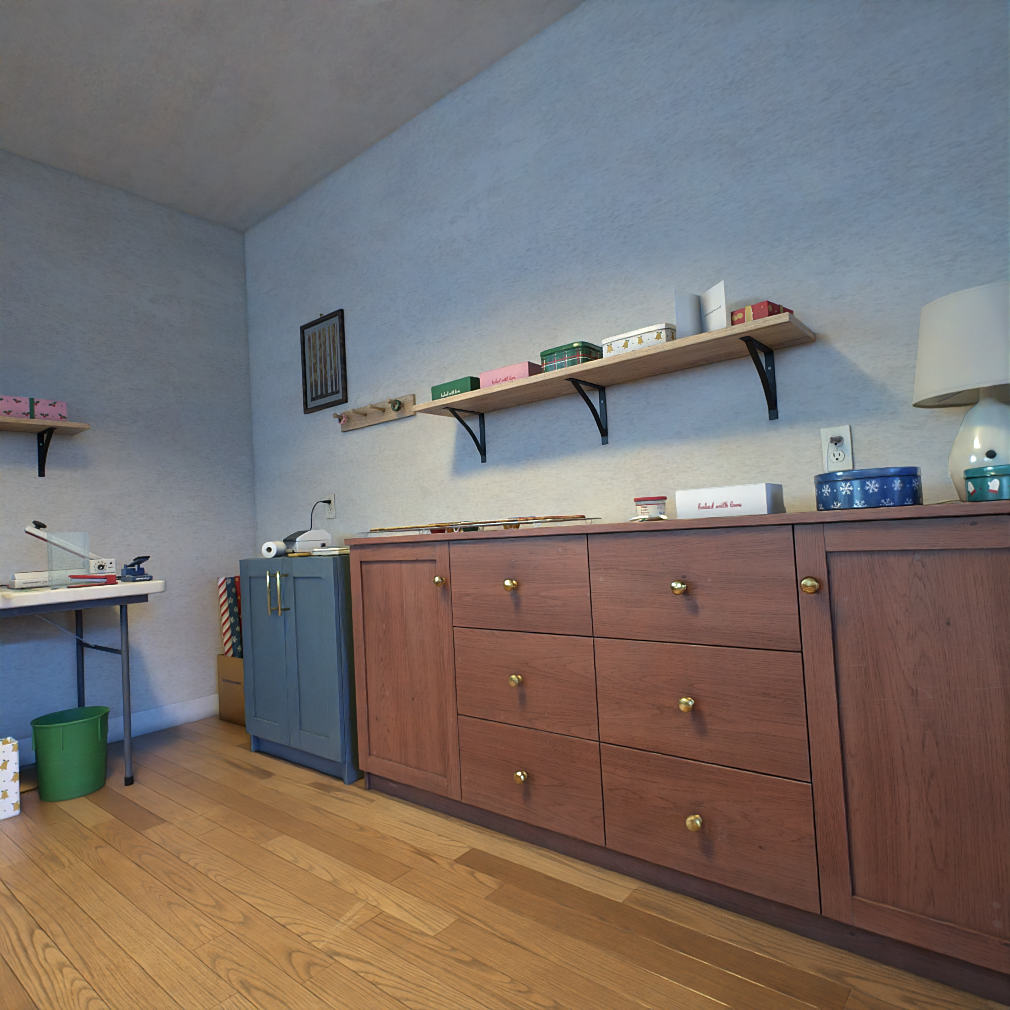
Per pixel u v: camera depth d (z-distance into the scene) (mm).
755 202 1758
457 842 1758
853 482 1214
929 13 1499
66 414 2653
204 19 2095
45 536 2399
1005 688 1060
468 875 1585
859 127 1594
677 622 1423
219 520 3318
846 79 1612
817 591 1238
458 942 1326
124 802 2168
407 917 1423
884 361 1561
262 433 3421
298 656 2384
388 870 1629
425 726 1961
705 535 1381
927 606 1130
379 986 1209
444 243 2533
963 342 1238
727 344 1646
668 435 1925
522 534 1689
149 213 3151
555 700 1637
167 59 2257
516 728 1720
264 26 2137
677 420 1907
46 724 2341
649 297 1964
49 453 2760
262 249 3413
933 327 1298
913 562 1143
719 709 1363
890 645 1166
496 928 1366
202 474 3266
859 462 1597
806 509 1677
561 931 1344
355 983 1220
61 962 1332
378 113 2604
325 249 3047
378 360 2797
